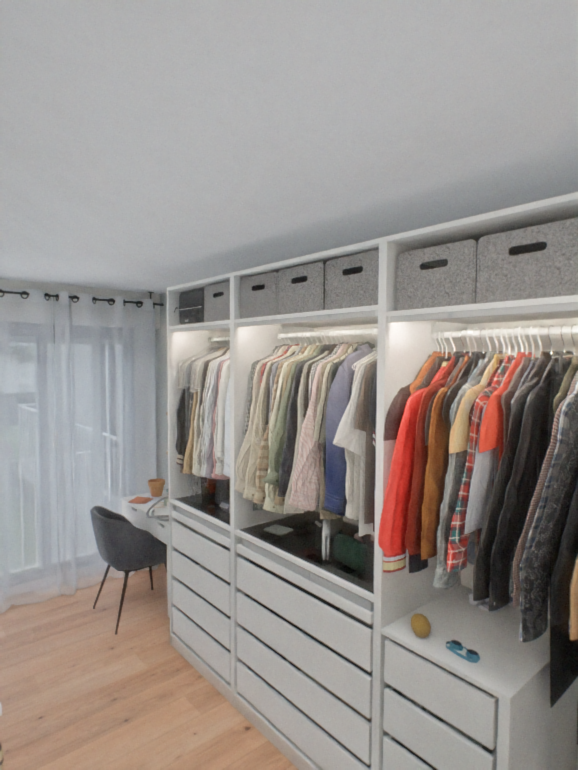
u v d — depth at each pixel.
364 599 1.954
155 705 2.683
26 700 2.717
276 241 2.449
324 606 2.104
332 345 2.416
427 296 1.691
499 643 1.768
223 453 2.709
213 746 2.402
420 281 1.711
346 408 1.995
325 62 0.966
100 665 3.029
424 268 1.882
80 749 2.380
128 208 1.920
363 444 2.030
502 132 1.260
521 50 0.926
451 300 1.623
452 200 1.803
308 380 2.261
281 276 2.277
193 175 1.569
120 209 1.933
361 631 1.941
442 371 1.865
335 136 1.288
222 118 1.195
